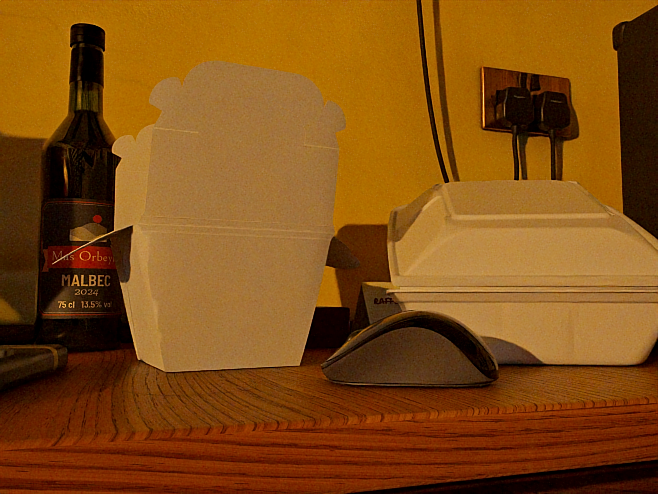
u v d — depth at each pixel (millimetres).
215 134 402
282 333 440
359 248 810
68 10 713
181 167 397
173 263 403
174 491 229
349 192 812
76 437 223
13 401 298
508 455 278
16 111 687
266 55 788
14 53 691
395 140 840
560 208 477
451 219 471
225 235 415
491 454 275
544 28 938
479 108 889
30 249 681
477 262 445
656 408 308
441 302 449
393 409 275
